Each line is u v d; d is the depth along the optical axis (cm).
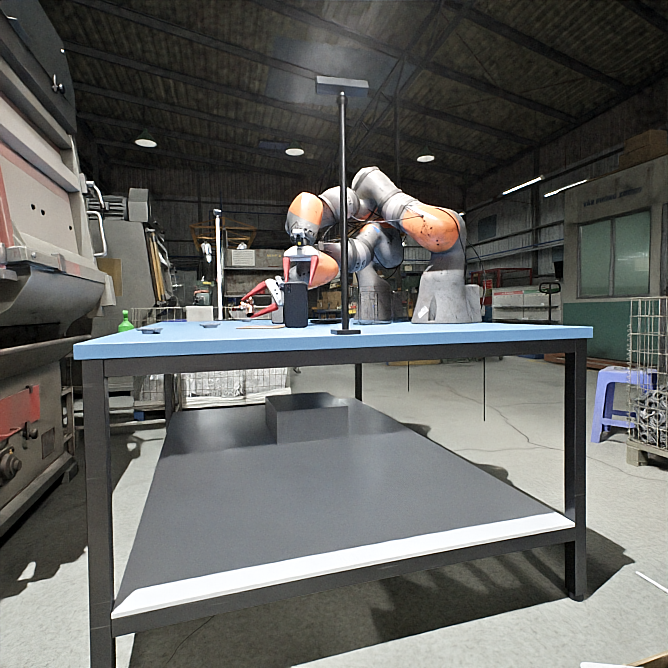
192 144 1139.1
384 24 700.7
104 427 89.6
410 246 1485.6
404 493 146.7
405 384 489.4
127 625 92.6
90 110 957.2
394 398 414.0
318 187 1408.9
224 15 670.4
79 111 953.6
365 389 462.6
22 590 137.7
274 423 208.7
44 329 195.7
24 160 159.5
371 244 183.2
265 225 1319.1
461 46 758.7
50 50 191.6
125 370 90.2
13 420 172.6
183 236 1308.5
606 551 153.5
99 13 665.5
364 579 107.8
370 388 467.9
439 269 166.2
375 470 167.8
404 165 1319.5
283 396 236.1
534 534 122.3
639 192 573.2
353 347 103.5
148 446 279.0
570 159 1077.4
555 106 983.4
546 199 1158.6
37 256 127.9
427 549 112.8
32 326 181.7
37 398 195.0
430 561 113.0
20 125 147.1
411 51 768.1
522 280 1193.9
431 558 113.0
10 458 164.7
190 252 1317.5
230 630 118.0
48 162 168.4
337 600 128.9
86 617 124.7
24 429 184.4
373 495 145.4
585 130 1033.5
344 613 123.5
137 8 654.6
